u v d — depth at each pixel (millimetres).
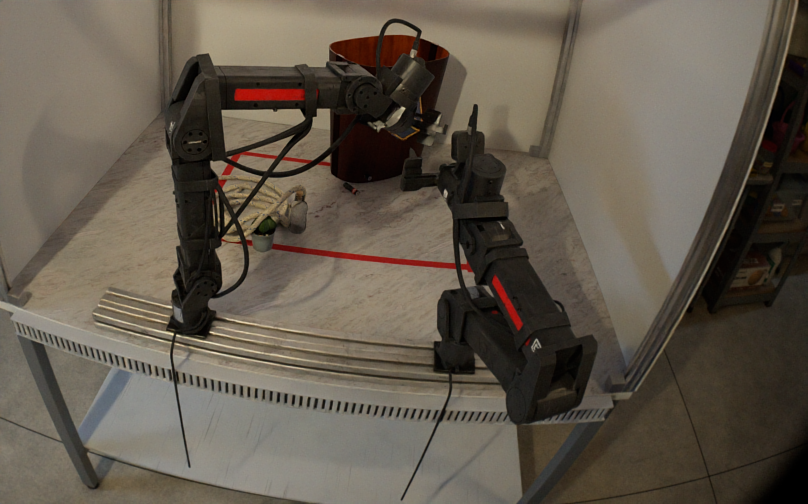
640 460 1289
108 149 1421
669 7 913
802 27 1801
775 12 532
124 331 901
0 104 936
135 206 1293
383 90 858
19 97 998
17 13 959
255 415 1363
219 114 738
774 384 1412
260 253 1172
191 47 1718
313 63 1672
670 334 717
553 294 1053
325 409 833
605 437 1419
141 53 1574
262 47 1680
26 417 1433
